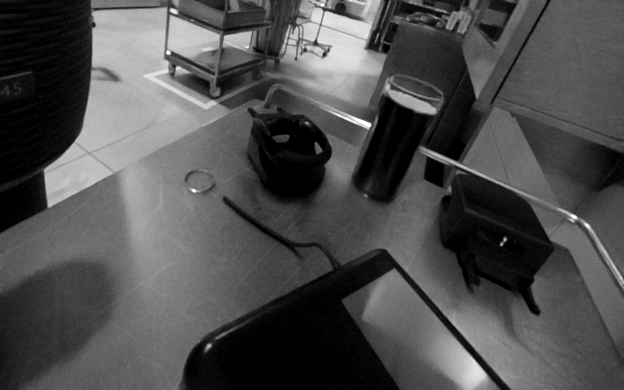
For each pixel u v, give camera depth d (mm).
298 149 409
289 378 125
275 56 3040
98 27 3080
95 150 1509
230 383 120
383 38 4973
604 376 231
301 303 154
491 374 145
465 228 297
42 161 403
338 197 344
